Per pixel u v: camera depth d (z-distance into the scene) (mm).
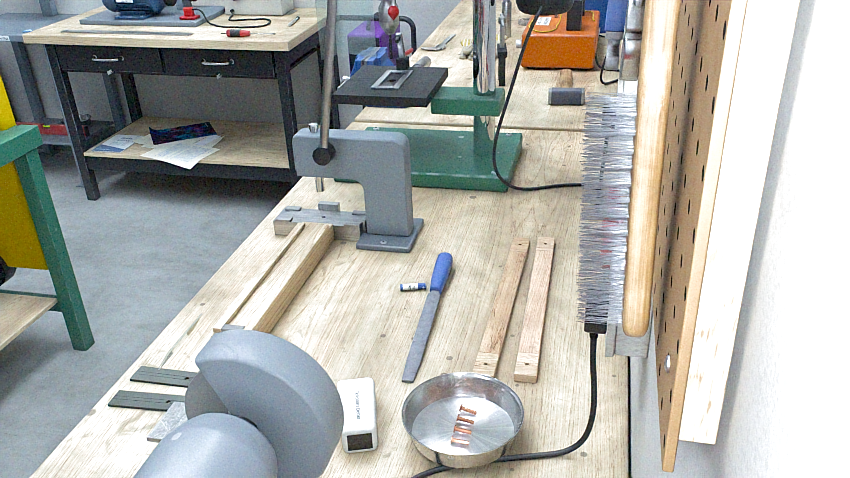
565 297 1230
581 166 1691
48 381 2480
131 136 3733
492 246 1387
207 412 821
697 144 298
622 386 1033
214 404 813
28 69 4048
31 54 4051
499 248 1379
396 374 1073
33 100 4108
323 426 773
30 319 2429
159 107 4029
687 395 328
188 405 823
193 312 1231
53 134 3899
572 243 1386
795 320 238
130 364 2542
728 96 256
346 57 3667
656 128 334
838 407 193
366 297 1251
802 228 238
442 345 1129
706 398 326
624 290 380
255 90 3857
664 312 378
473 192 1592
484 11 1525
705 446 390
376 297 1250
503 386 981
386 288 1273
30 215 2408
